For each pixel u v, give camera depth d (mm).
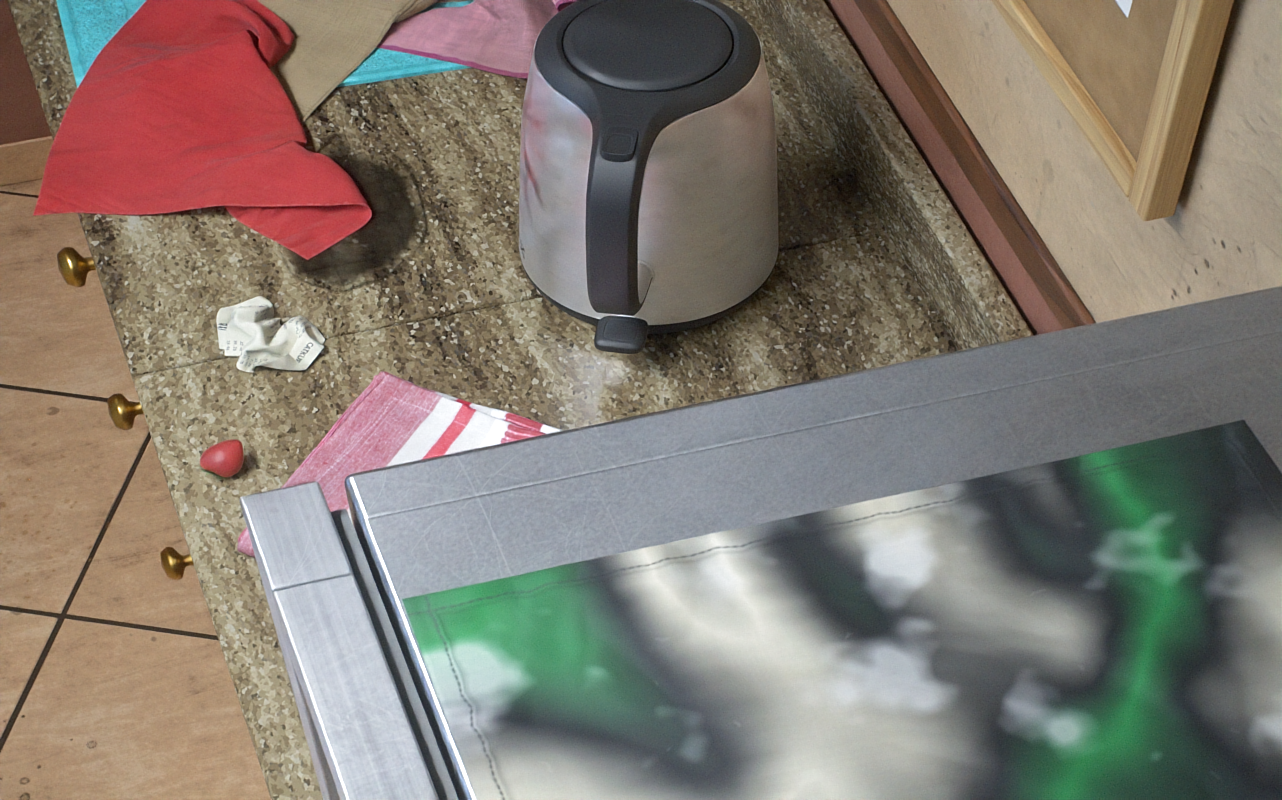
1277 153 1252
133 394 2819
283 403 1701
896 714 918
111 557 2681
